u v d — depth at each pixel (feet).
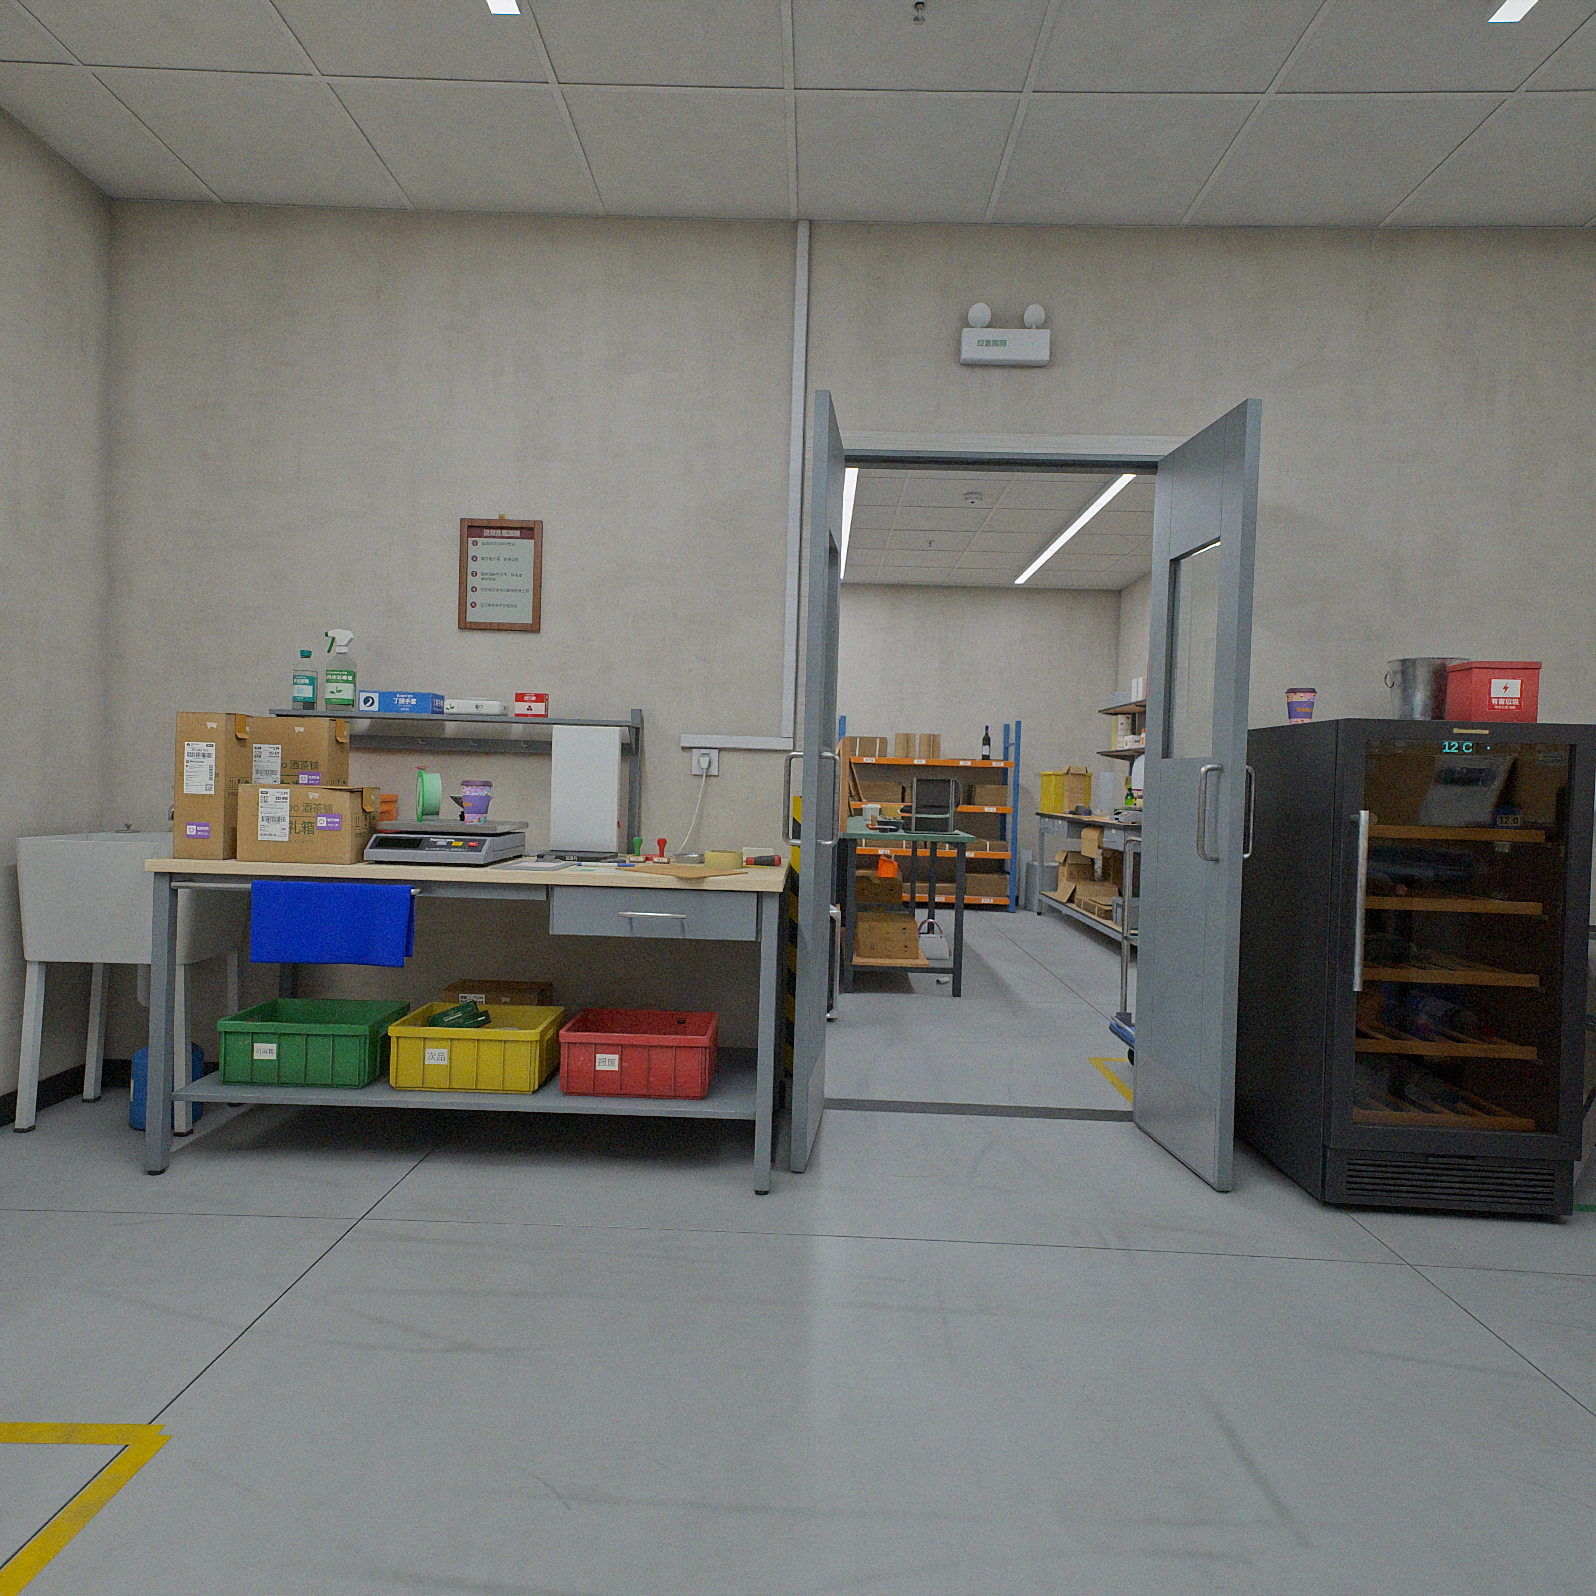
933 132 9.139
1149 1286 7.193
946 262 10.601
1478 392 10.509
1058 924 25.889
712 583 10.697
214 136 9.620
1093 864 28.128
